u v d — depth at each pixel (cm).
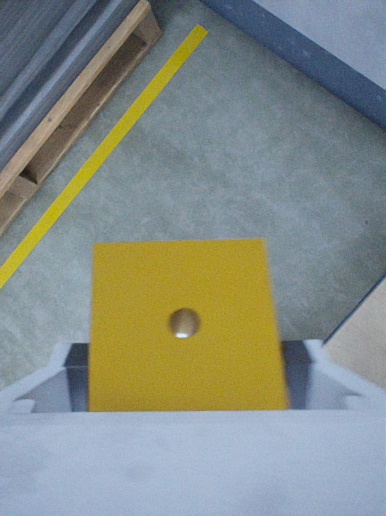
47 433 9.9
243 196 112.5
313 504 8.2
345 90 103.6
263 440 9.7
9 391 12.6
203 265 15.1
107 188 120.0
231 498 8.3
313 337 107.0
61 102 110.0
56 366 13.9
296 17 92.3
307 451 9.4
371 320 87.8
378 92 94.5
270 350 14.1
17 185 115.5
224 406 13.3
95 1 98.5
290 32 99.0
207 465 9.1
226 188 113.6
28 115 105.8
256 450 9.4
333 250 107.4
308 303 107.7
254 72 114.1
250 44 114.8
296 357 14.2
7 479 8.8
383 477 8.7
